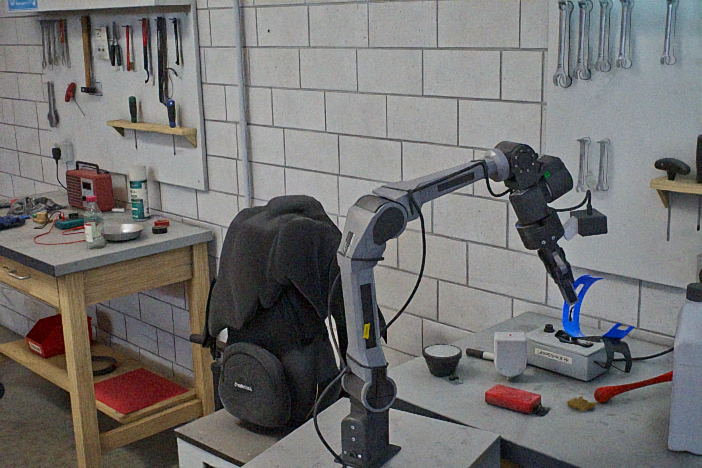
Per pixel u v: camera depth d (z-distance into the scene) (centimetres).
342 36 255.4
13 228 329.2
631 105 192.5
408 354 260.6
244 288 208.6
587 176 203.5
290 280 205.9
